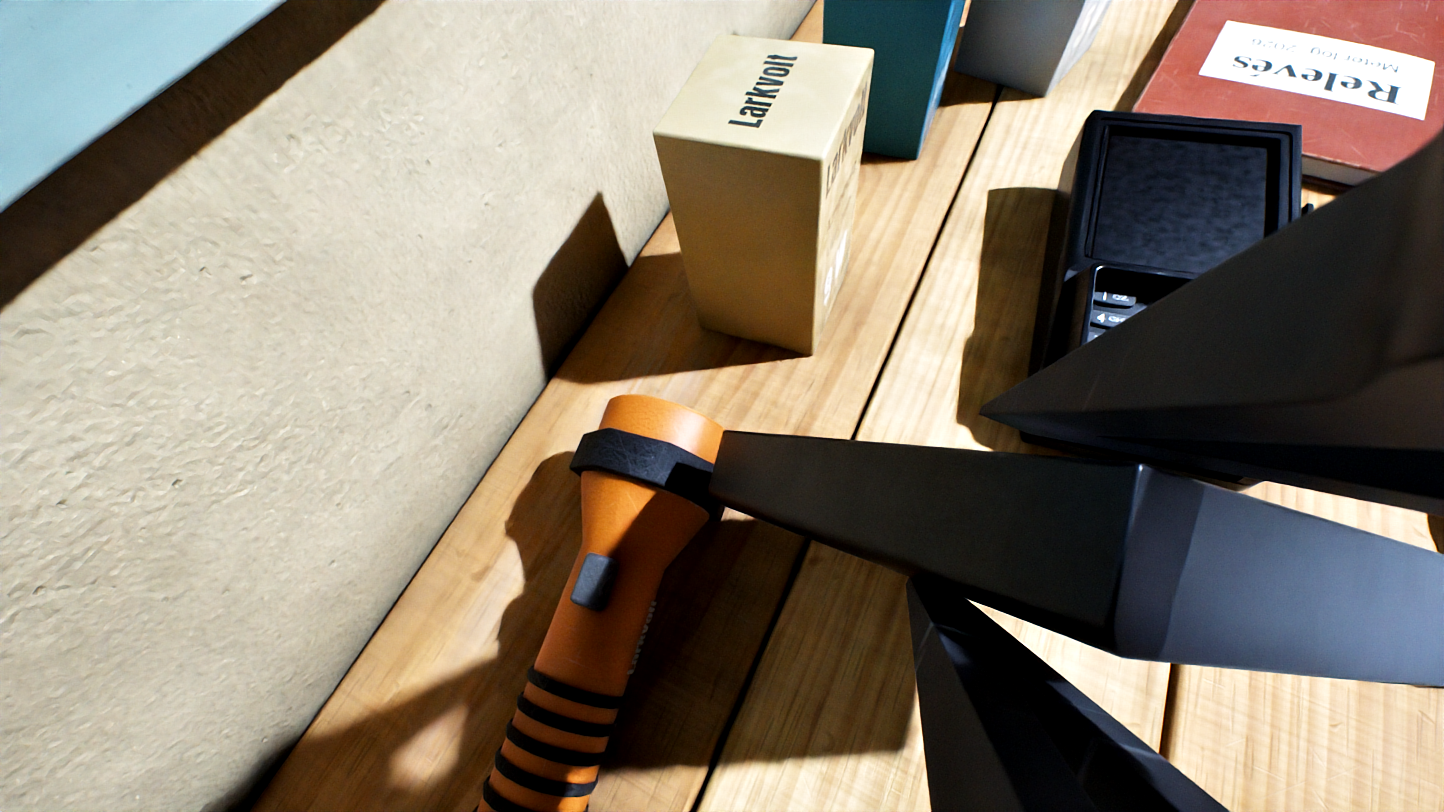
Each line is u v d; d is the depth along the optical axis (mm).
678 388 281
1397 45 313
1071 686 80
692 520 209
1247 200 248
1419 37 315
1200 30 338
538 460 271
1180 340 55
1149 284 231
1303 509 221
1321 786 182
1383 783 181
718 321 284
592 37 243
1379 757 184
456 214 212
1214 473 222
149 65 112
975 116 348
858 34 288
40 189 118
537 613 237
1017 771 57
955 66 368
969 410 257
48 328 126
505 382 270
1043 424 83
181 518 163
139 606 162
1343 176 286
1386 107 292
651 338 297
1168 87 319
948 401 260
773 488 144
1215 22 340
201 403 158
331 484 203
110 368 138
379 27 166
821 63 202
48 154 104
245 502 178
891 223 315
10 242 117
